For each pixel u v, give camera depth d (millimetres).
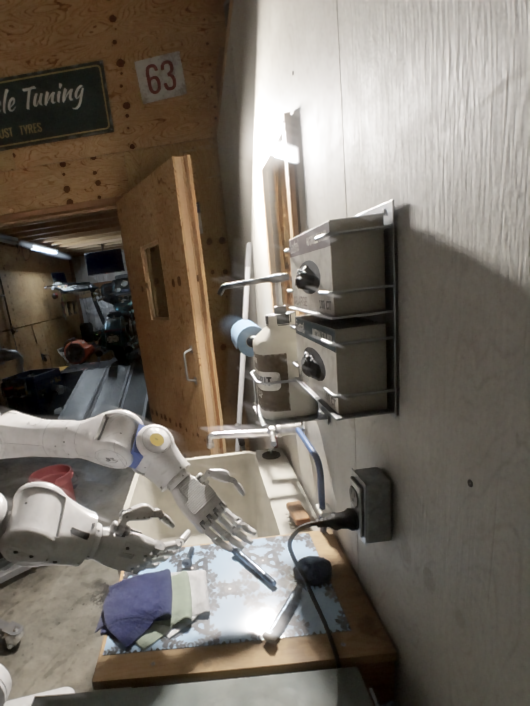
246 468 1617
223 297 3055
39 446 872
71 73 2669
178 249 2191
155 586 837
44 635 1979
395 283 513
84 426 848
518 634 365
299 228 953
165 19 2593
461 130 357
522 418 330
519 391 330
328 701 587
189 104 2721
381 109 494
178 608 785
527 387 321
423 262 448
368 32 498
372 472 631
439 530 486
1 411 5523
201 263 2151
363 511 619
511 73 294
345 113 602
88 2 2572
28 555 545
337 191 679
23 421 905
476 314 371
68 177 2849
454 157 372
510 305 328
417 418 508
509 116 302
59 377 5850
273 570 880
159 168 2163
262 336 895
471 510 416
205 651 707
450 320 413
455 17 342
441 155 390
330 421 904
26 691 1694
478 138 338
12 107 2725
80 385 6091
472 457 404
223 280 3023
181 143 2785
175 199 2091
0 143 2784
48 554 547
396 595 642
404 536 587
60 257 8734
